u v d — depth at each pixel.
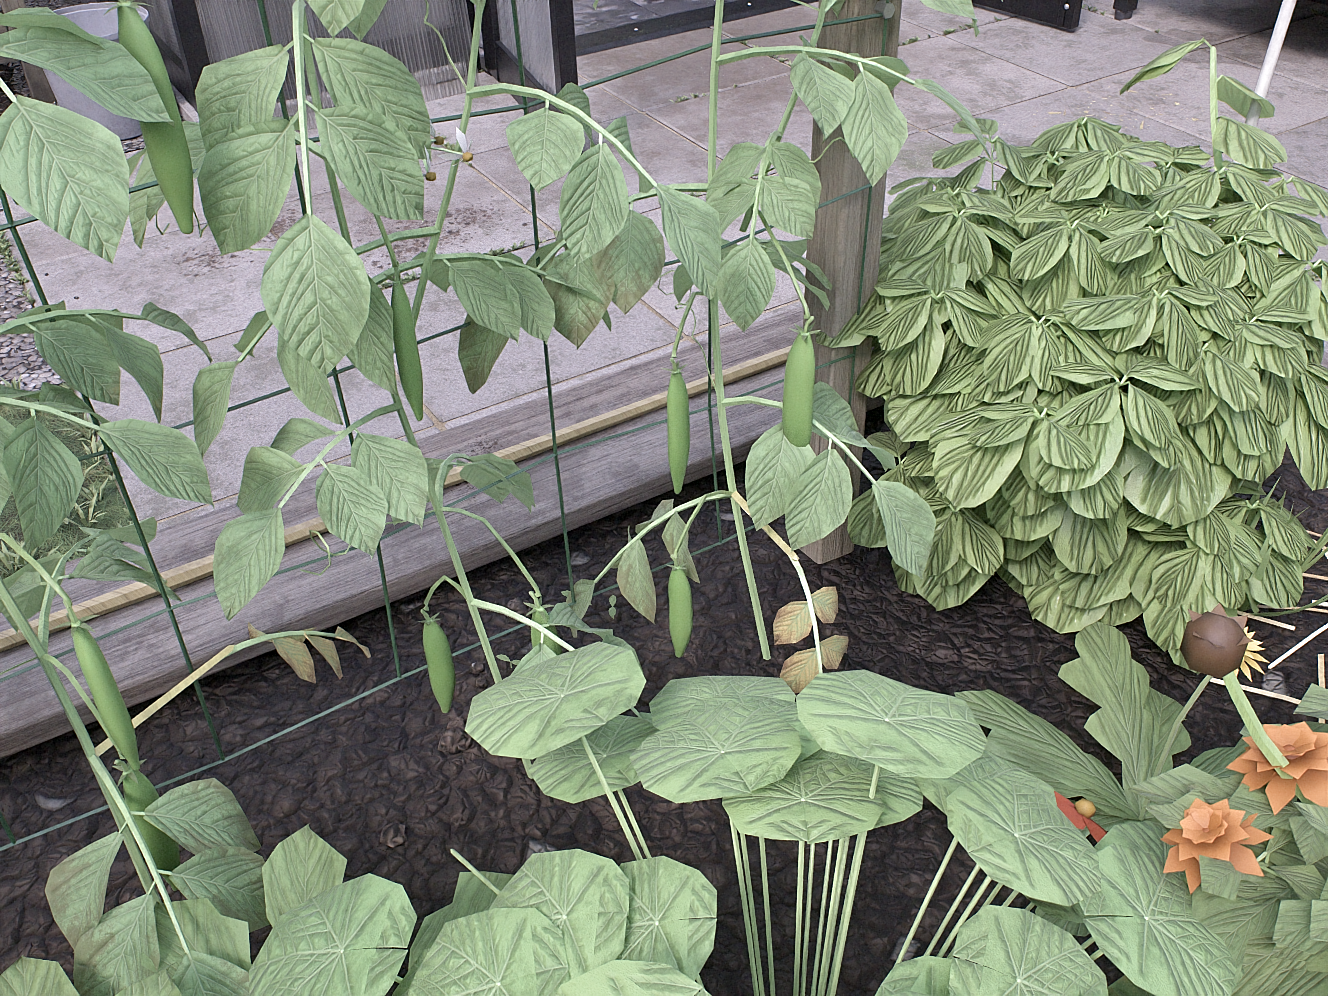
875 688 0.446
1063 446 0.642
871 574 0.860
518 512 0.861
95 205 0.362
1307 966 0.435
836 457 0.650
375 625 0.830
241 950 0.529
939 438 0.711
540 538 0.861
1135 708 0.719
